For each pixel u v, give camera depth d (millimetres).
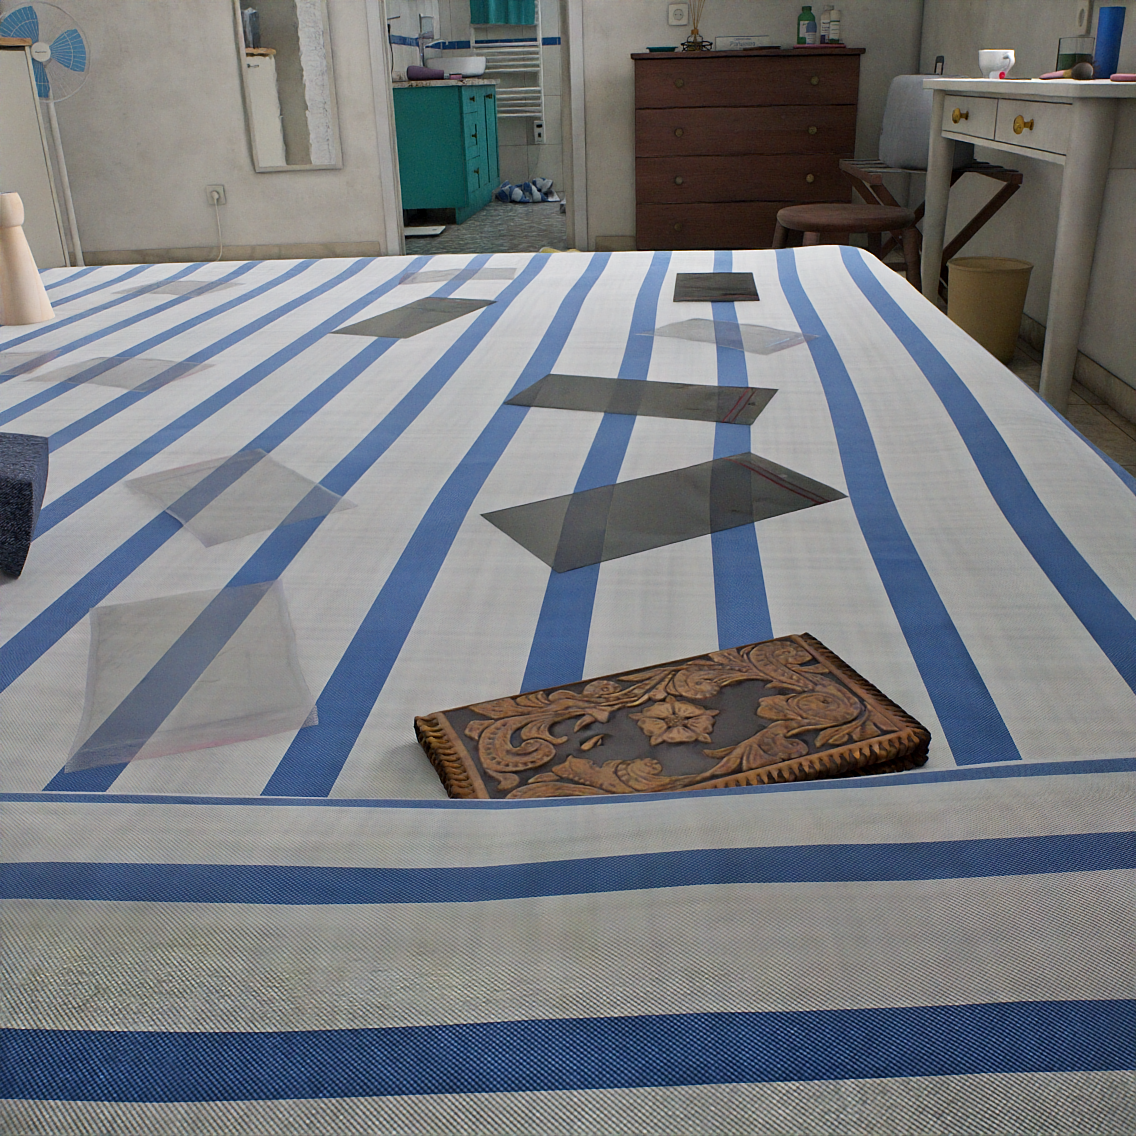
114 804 216
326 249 5132
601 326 1127
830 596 537
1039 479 657
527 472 718
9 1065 145
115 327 1220
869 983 153
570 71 4712
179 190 5078
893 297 1182
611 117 4780
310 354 1055
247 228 5128
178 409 890
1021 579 546
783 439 765
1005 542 587
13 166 4273
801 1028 145
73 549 623
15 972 160
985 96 2212
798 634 479
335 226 5089
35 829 200
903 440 753
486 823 208
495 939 165
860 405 836
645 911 168
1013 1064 138
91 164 5059
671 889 174
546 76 7510
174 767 418
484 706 431
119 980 159
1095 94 1610
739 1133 131
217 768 417
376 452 767
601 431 795
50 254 4564
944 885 172
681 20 4576
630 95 4734
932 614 516
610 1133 132
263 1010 154
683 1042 144
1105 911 164
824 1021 146
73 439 824
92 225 5183
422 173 6081
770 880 175
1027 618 508
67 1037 149
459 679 475
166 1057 146
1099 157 1669
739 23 4572
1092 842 182
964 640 492
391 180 4969
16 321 1258
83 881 182
